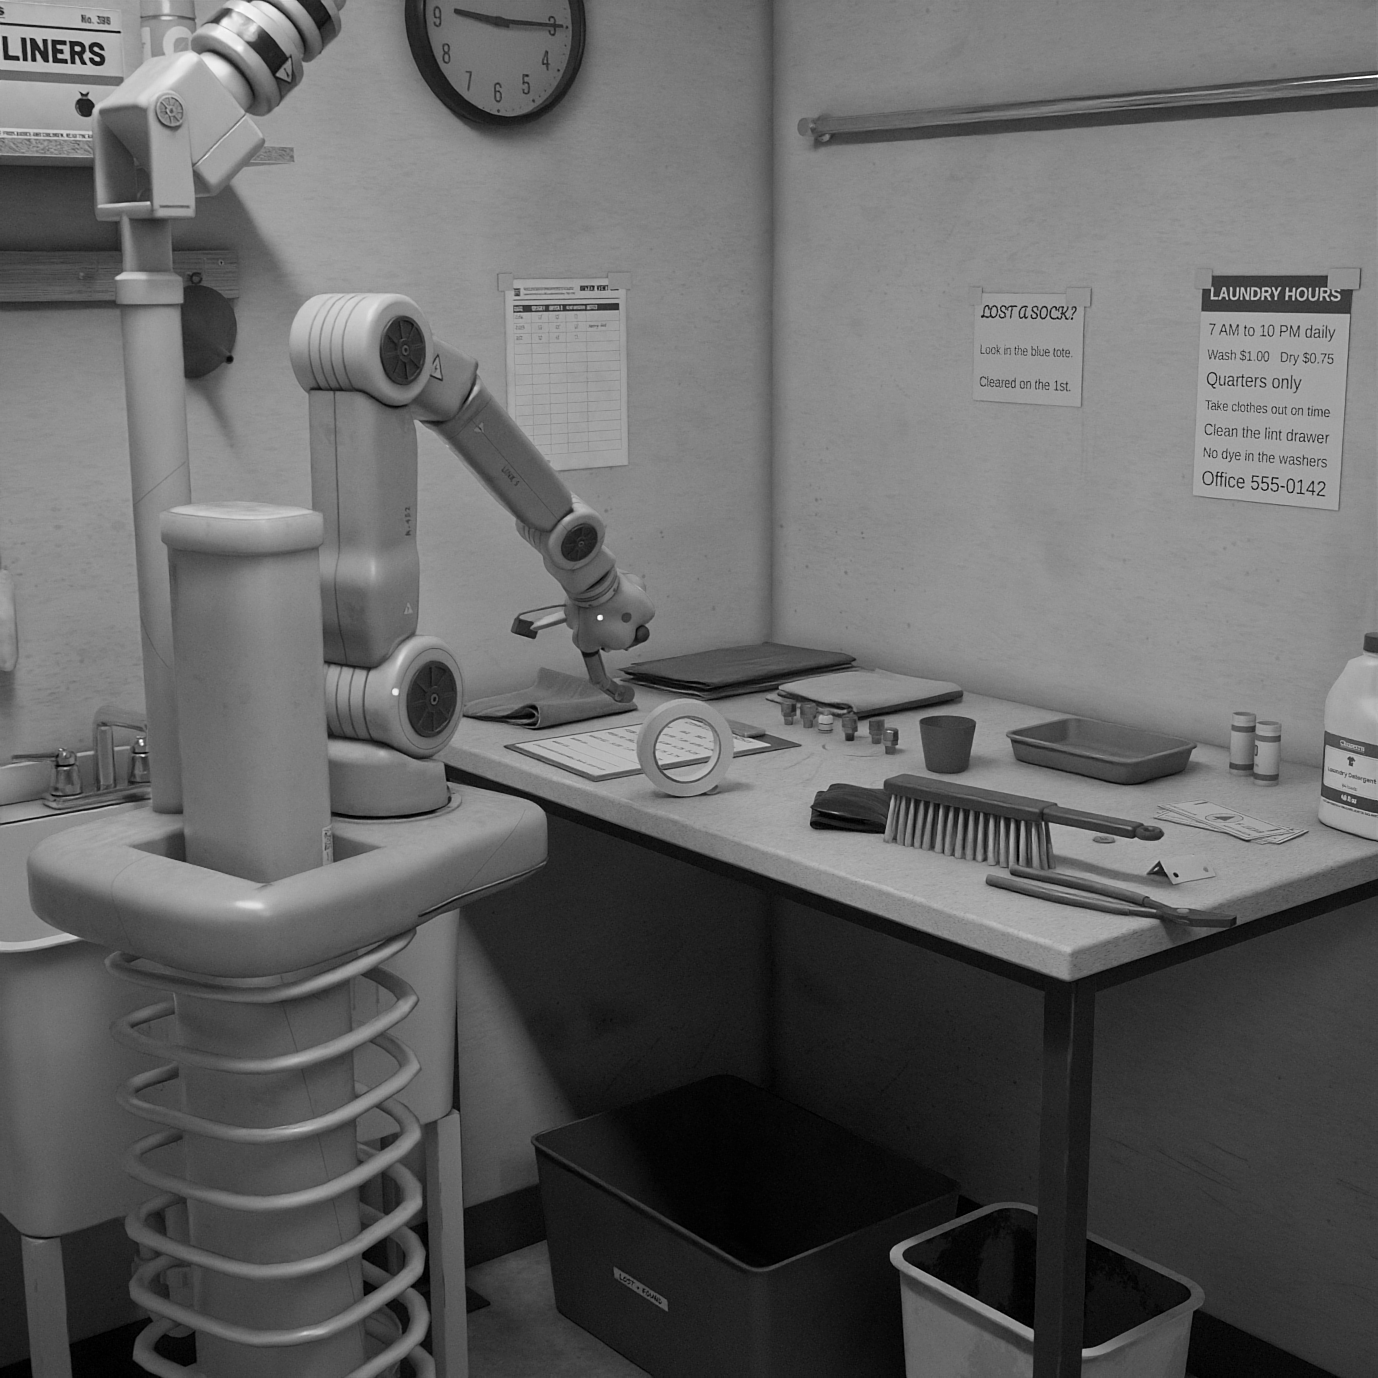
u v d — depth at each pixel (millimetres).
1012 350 2802
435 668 1814
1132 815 2287
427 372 1780
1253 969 2622
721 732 2371
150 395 1761
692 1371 2707
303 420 2704
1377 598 2405
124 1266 2736
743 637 3257
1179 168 2545
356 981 2254
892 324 2982
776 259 3164
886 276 2979
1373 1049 2495
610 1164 3032
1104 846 2166
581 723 2766
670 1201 3112
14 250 2428
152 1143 1839
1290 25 2394
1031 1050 2958
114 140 1782
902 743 2637
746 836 2213
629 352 3025
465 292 2830
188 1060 1681
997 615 2895
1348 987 2511
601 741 2640
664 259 3038
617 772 2483
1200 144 2516
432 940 2308
